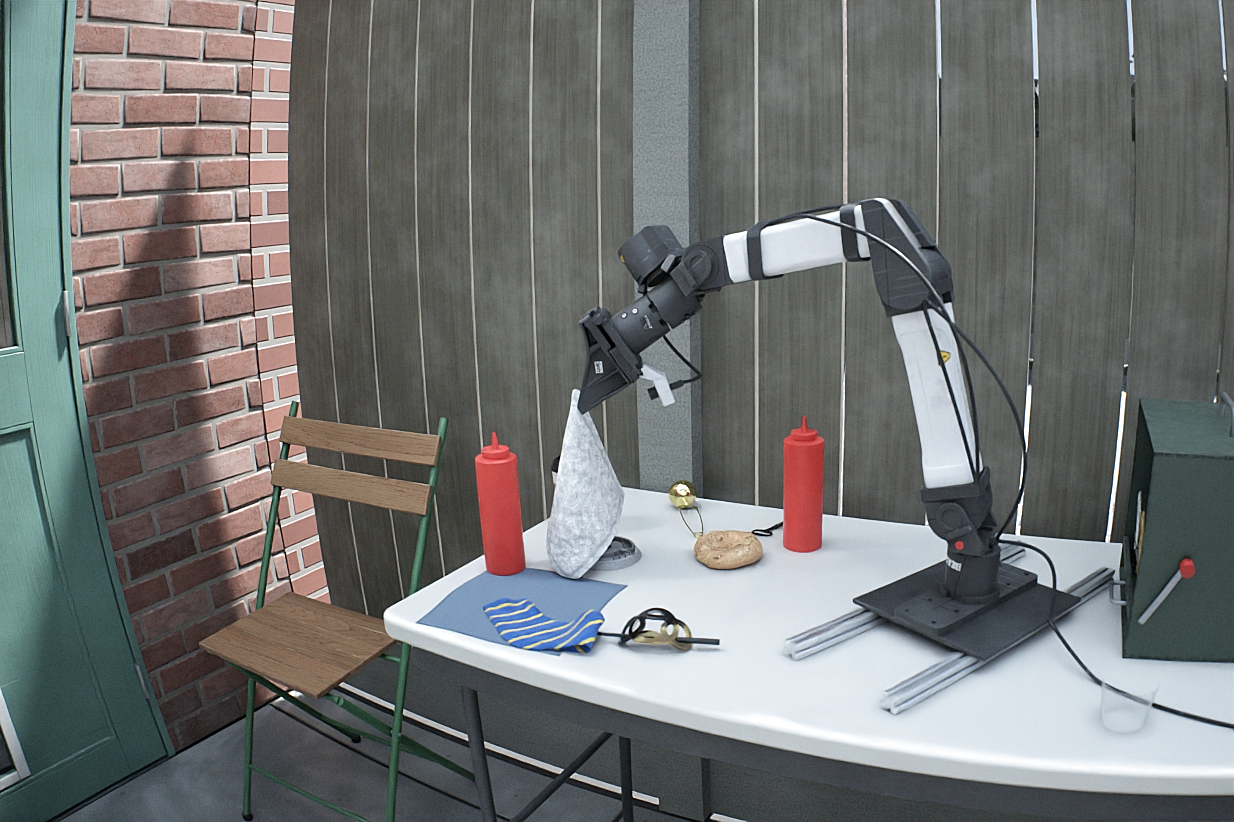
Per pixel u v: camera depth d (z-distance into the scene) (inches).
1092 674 31.77
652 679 33.34
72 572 50.70
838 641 36.40
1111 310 46.56
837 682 33.14
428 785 62.95
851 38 49.54
